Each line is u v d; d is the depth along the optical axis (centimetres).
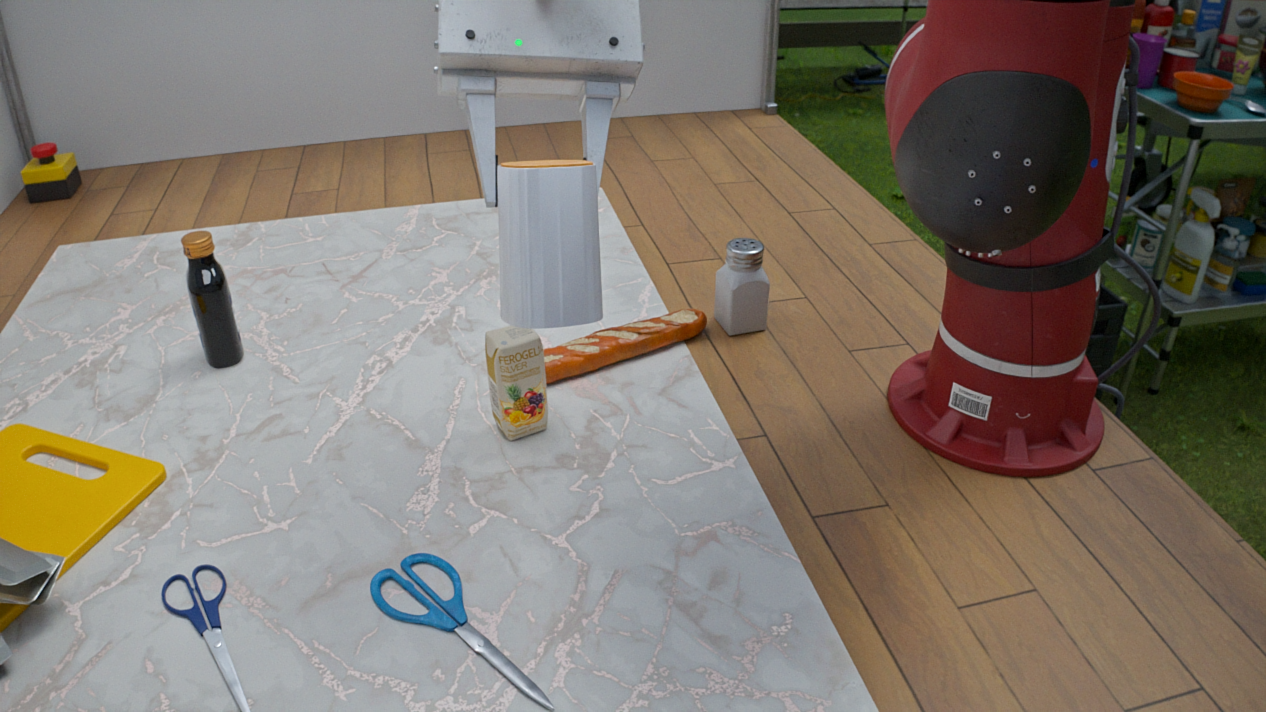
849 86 450.5
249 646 65.9
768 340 102.0
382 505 79.2
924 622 67.9
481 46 58.2
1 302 111.1
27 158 145.6
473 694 62.7
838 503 79.3
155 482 80.5
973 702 61.6
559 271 56.8
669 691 62.9
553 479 82.1
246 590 70.6
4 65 137.7
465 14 58.4
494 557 74.0
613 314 106.7
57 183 138.3
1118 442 86.0
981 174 55.6
